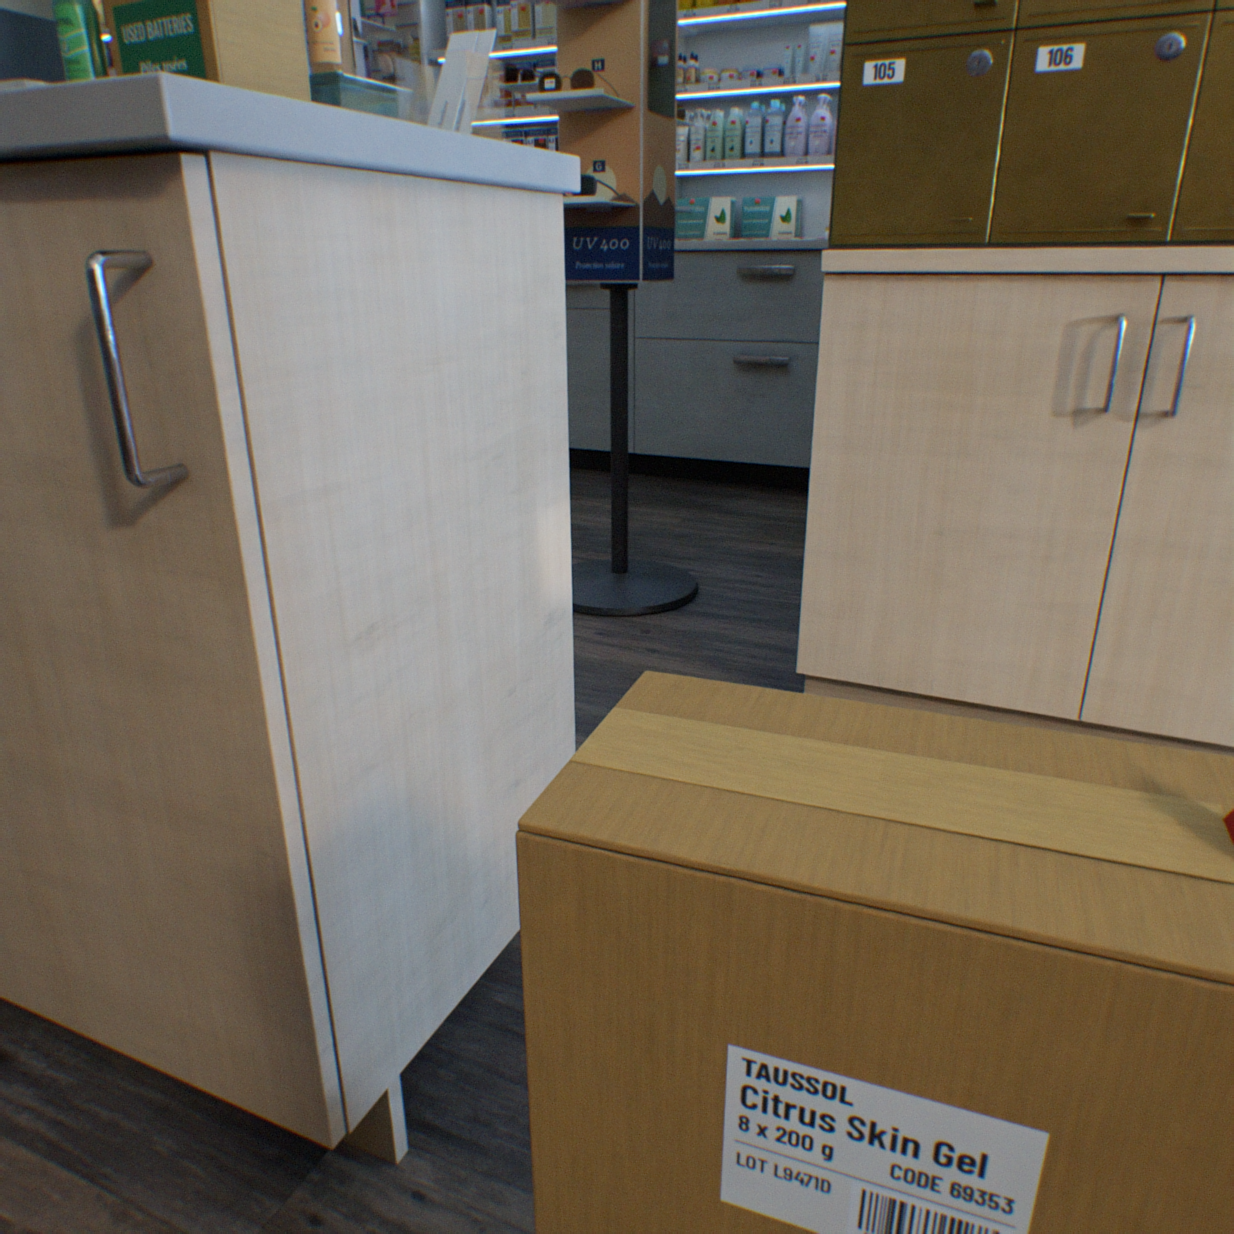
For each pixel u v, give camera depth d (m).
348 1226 0.842
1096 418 1.381
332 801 0.729
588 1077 0.348
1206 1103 0.265
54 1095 0.976
